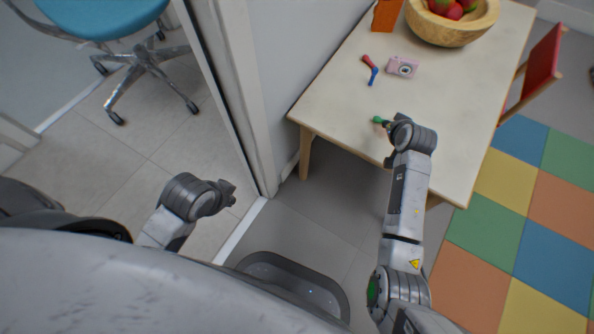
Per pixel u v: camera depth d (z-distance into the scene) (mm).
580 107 1468
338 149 1345
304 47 738
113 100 1329
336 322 149
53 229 161
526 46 1670
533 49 1007
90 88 1503
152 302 98
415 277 438
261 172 945
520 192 1246
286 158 1145
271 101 725
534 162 1314
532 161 1316
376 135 759
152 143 1354
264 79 630
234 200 602
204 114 1433
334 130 766
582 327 1013
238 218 1191
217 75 536
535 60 950
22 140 1285
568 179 1276
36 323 95
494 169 1296
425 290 417
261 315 97
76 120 1412
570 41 1692
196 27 430
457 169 715
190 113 1435
